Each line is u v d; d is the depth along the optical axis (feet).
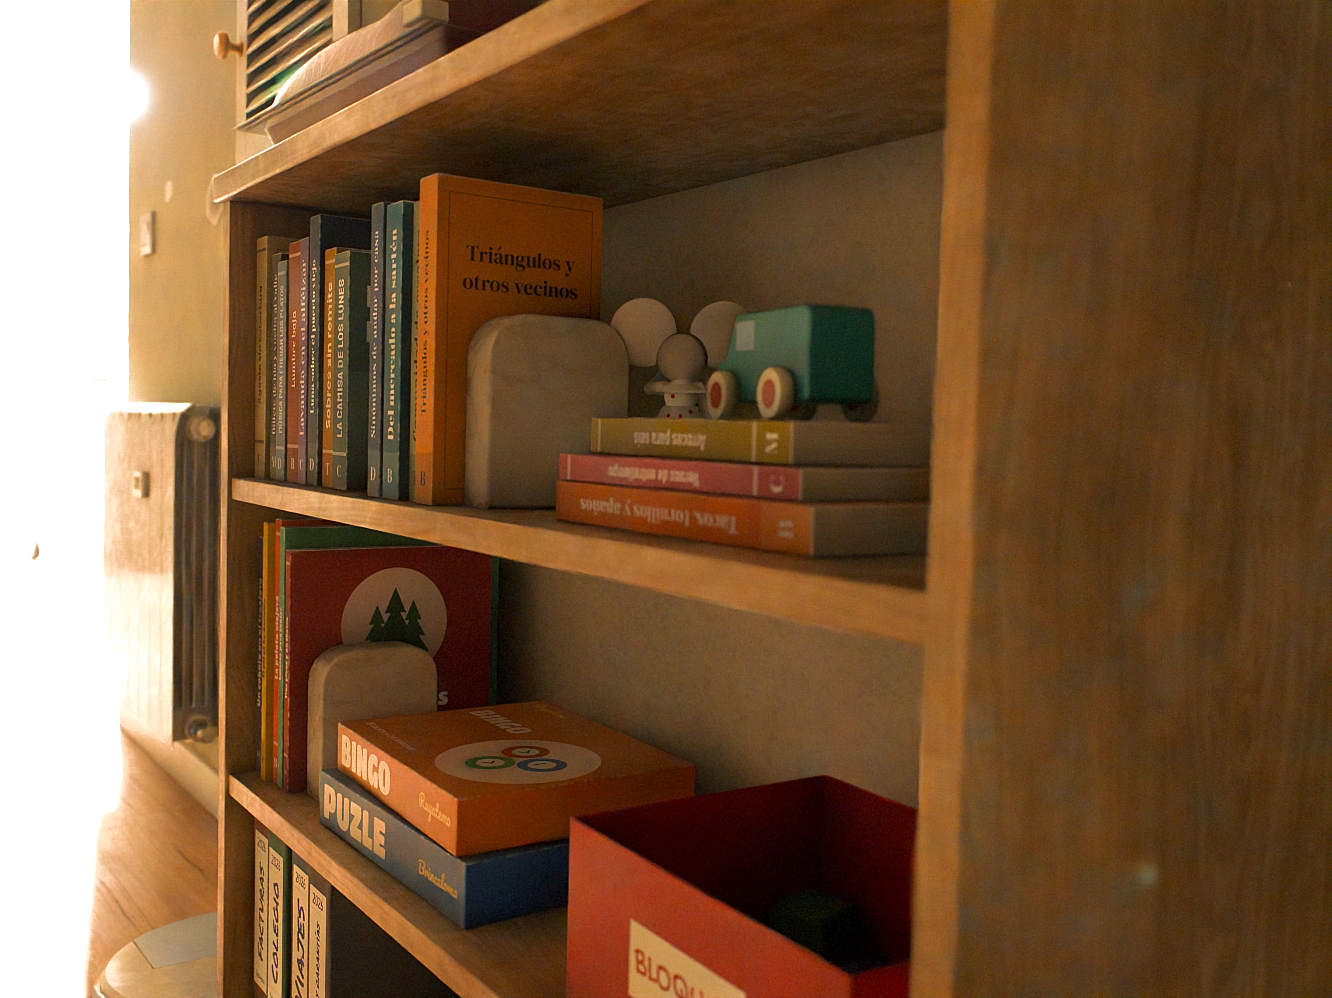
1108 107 1.497
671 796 3.006
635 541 2.044
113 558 7.937
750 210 3.137
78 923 5.647
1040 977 1.526
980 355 1.396
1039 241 1.440
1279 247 1.731
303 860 3.494
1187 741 1.677
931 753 1.457
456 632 3.910
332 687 3.559
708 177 3.181
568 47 2.120
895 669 2.741
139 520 7.357
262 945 3.804
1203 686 1.691
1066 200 1.463
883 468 2.011
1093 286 1.502
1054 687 1.507
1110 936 1.604
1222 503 1.690
